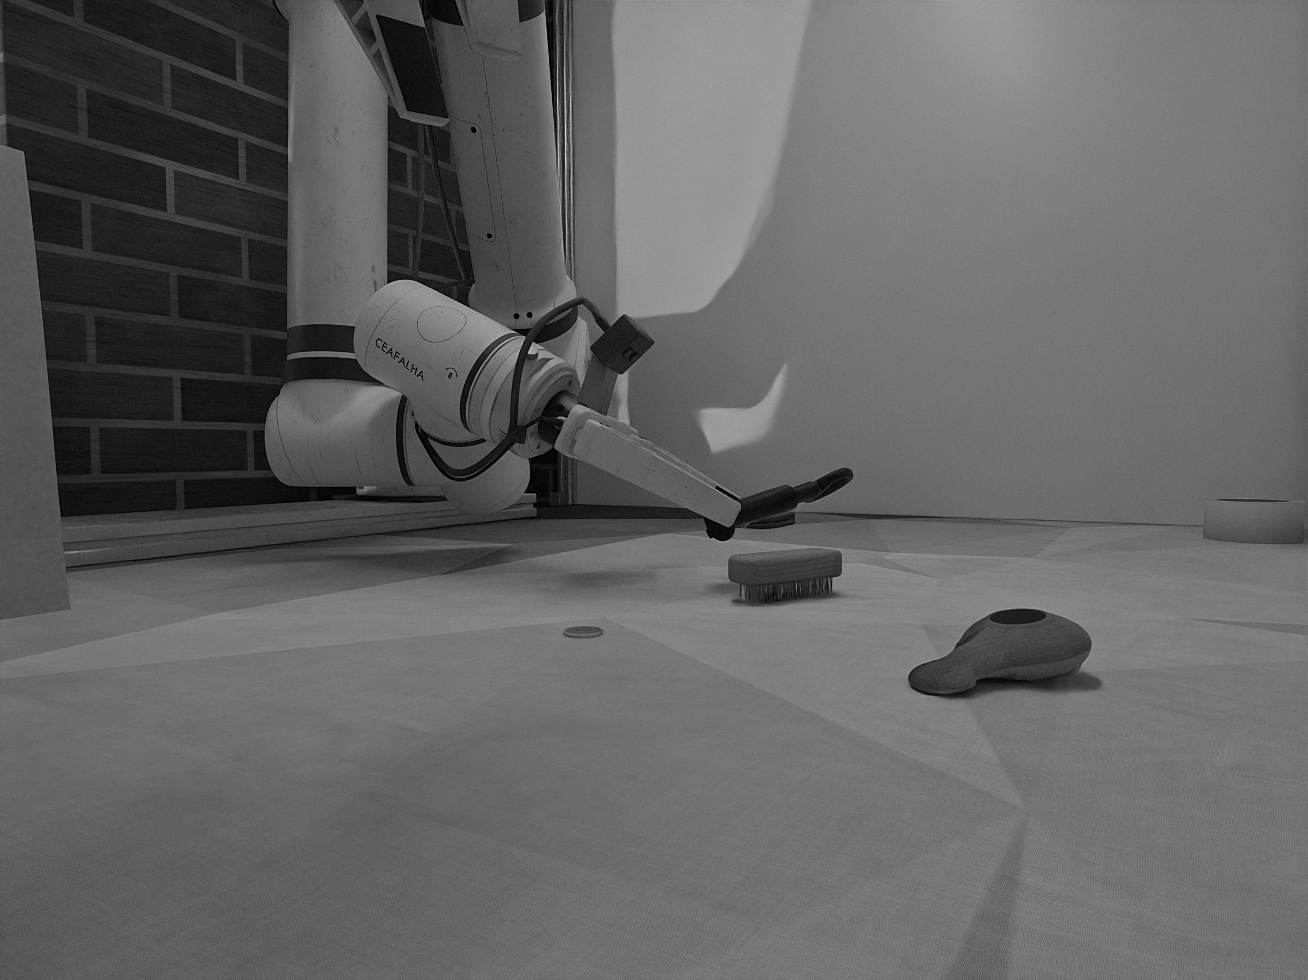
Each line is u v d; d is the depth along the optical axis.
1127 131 1.243
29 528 0.594
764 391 1.560
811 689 0.396
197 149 1.249
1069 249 1.289
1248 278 1.176
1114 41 1.246
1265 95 1.157
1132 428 1.257
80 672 0.433
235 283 1.304
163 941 0.194
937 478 1.406
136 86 1.175
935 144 1.384
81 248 1.120
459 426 0.779
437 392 0.734
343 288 0.838
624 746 0.321
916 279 1.409
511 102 0.982
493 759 0.308
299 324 0.837
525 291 1.155
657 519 1.385
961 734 0.332
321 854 0.236
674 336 1.653
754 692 0.391
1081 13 1.267
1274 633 0.510
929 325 1.401
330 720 0.354
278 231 1.364
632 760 0.306
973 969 0.182
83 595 0.669
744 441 1.585
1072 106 1.279
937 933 0.196
